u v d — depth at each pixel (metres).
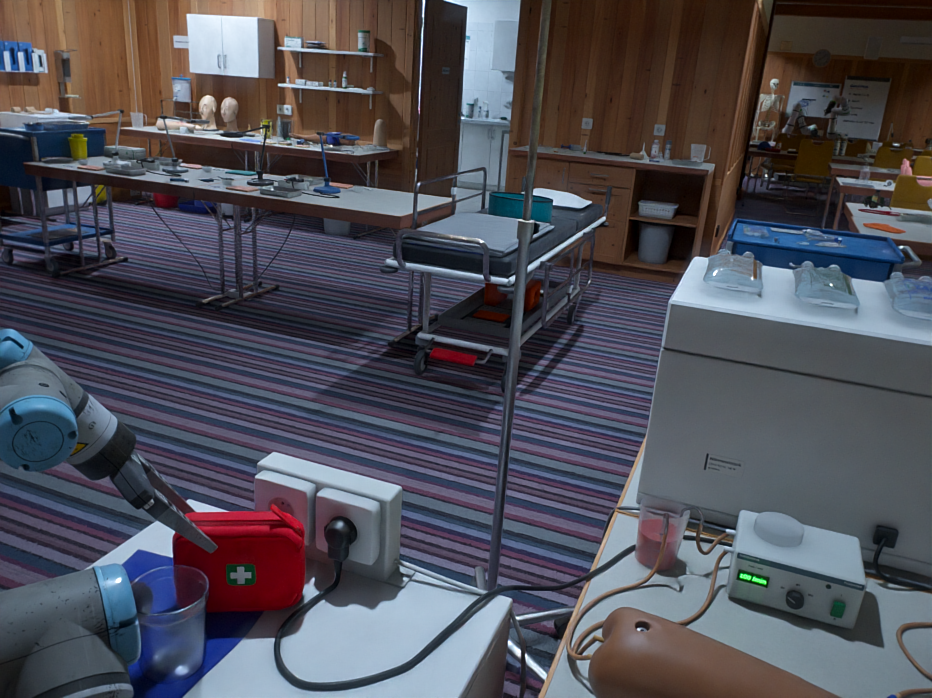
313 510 0.989
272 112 7.430
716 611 1.075
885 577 1.149
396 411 3.385
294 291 5.057
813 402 1.156
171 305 4.599
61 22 7.022
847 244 3.015
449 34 7.216
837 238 3.056
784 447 1.192
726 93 5.892
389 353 4.071
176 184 4.298
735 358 1.180
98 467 0.769
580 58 6.216
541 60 1.493
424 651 0.869
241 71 7.130
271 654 0.858
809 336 1.130
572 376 3.933
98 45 7.441
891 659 1.006
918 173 8.024
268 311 4.615
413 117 6.925
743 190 11.281
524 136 6.576
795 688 0.817
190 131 7.148
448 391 3.638
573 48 6.214
